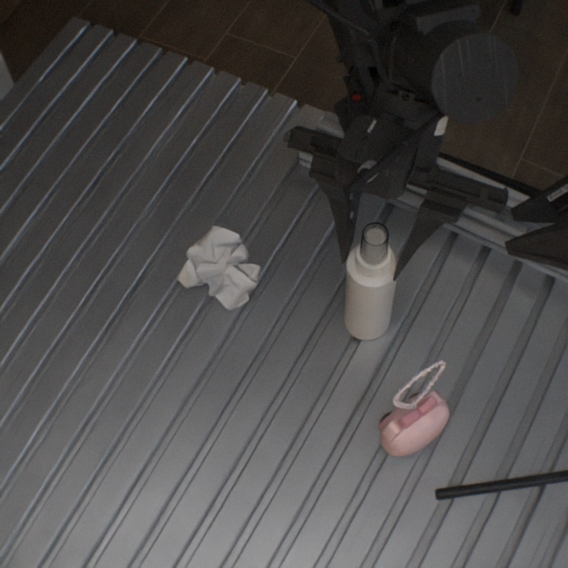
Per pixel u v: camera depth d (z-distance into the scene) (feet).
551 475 2.371
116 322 2.711
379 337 2.613
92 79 3.094
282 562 2.335
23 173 2.926
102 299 2.704
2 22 7.208
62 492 2.439
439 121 2.066
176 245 2.776
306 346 2.652
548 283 2.710
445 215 2.095
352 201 2.274
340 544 2.349
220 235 2.732
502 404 2.504
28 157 2.955
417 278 2.692
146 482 2.446
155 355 2.615
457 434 2.471
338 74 6.759
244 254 2.692
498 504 2.376
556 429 2.462
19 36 7.117
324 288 2.690
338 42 2.487
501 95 1.844
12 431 2.524
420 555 2.362
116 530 2.388
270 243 2.766
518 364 2.556
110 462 2.515
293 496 2.414
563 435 2.493
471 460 2.441
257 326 2.644
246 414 2.524
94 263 2.760
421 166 2.109
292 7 7.100
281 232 2.781
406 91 2.022
